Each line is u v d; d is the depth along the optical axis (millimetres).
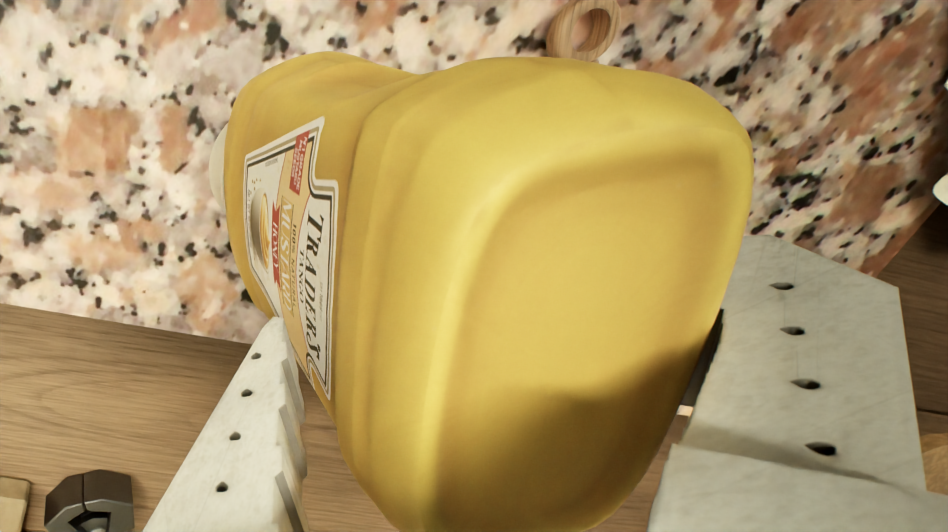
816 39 194
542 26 186
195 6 176
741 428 61
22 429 251
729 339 70
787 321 70
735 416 62
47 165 195
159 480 271
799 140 211
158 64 183
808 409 60
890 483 52
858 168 218
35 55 179
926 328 260
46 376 238
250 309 228
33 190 199
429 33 184
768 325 70
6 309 222
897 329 65
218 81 187
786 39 193
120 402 247
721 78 198
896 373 60
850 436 57
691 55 193
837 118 208
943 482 300
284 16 179
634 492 299
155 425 255
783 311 71
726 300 76
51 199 201
